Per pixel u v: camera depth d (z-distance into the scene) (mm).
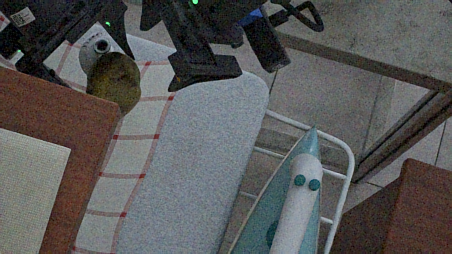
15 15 662
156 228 886
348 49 1011
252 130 919
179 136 913
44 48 650
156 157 906
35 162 449
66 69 927
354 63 1048
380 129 1674
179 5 635
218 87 930
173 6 629
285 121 943
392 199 1191
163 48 940
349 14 1023
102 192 893
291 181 793
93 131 460
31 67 701
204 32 635
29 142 451
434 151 1810
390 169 1795
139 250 879
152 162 904
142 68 930
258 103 927
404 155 1805
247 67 1841
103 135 460
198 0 642
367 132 1686
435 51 1016
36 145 451
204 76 706
